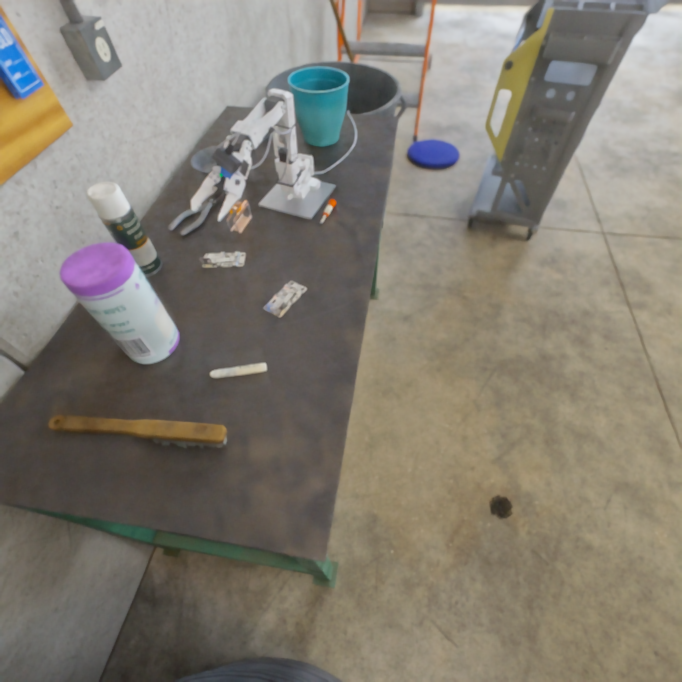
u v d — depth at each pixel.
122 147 0.940
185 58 1.151
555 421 1.590
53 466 0.617
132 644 1.182
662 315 1.913
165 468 0.613
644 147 2.838
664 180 2.589
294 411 0.669
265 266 0.881
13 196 0.695
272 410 0.670
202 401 0.682
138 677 1.139
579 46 1.475
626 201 2.464
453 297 1.999
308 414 0.665
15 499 0.588
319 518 0.567
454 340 1.839
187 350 0.747
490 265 2.136
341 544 1.334
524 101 1.715
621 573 1.275
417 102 2.776
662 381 1.694
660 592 1.245
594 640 1.175
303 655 1.159
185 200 1.036
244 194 1.049
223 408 0.673
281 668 0.960
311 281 0.851
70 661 1.000
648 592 1.245
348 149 1.181
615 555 1.305
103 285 0.559
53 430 0.653
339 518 1.384
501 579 1.267
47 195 0.759
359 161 1.140
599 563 1.291
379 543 1.334
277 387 0.697
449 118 3.156
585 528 1.353
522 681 1.122
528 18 1.929
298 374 0.712
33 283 0.752
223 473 0.607
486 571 1.280
